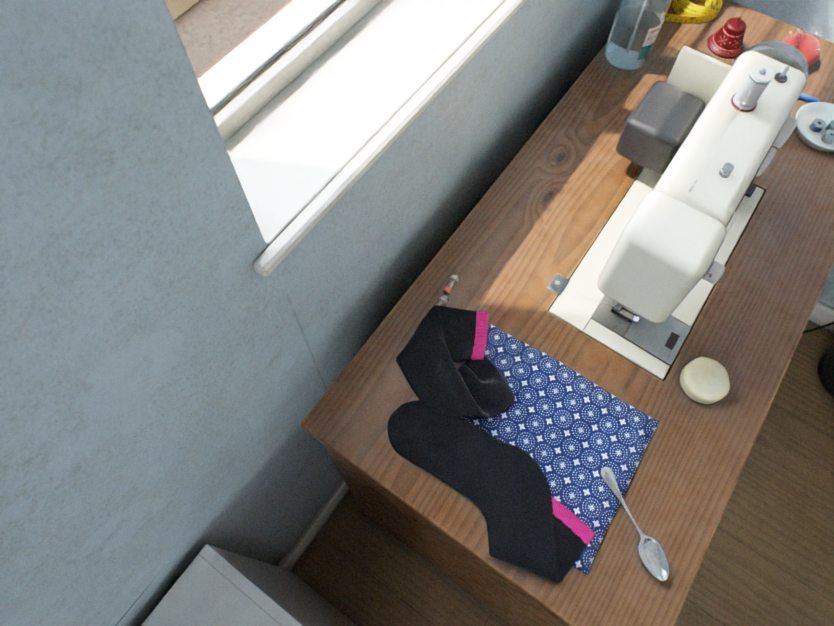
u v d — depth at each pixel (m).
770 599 1.378
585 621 0.673
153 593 0.810
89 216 0.391
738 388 0.800
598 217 0.921
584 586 0.689
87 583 0.643
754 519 1.456
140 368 0.523
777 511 1.465
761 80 0.695
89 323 0.442
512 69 0.926
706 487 0.741
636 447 0.760
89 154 0.366
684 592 0.688
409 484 0.737
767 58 0.779
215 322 0.587
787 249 0.901
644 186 0.950
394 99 0.682
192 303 0.538
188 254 0.497
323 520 1.409
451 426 0.766
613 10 1.262
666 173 0.699
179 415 0.621
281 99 0.679
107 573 0.669
